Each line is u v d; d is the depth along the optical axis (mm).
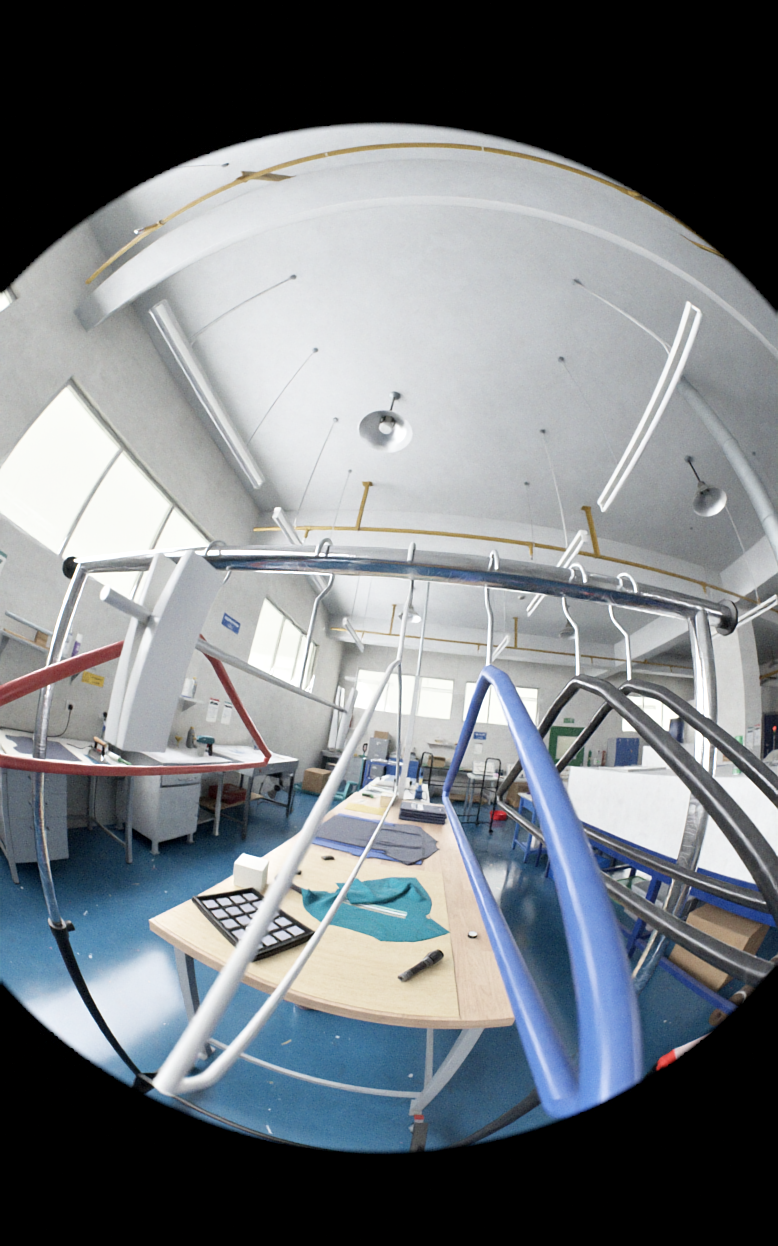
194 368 867
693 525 2458
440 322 1485
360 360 1908
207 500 2993
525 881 2425
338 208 496
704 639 184
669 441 1700
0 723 914
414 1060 411
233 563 267
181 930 441
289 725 5949
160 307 515
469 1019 293
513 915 1762
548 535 3452
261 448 2959
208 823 2851
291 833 3315
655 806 1231
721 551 2551
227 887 744
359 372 2026
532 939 1366
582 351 1352
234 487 3417
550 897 1990
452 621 7064
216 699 3631
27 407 663
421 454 2862
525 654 6883
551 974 920
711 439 1371
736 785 653
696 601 194
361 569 248
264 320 1499
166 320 588
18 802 682
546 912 1728
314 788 5612
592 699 7894
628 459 996
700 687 180
